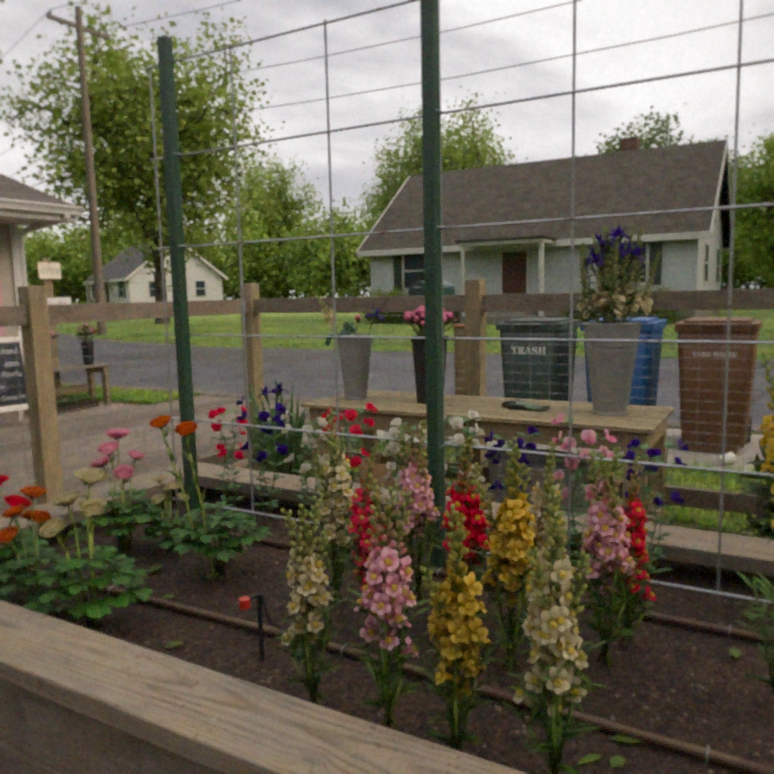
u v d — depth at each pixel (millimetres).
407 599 1017
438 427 1625
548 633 862
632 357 2981
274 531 1939
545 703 896
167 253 31603
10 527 1403
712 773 939
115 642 1174
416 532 1469
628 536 1184
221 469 2335
